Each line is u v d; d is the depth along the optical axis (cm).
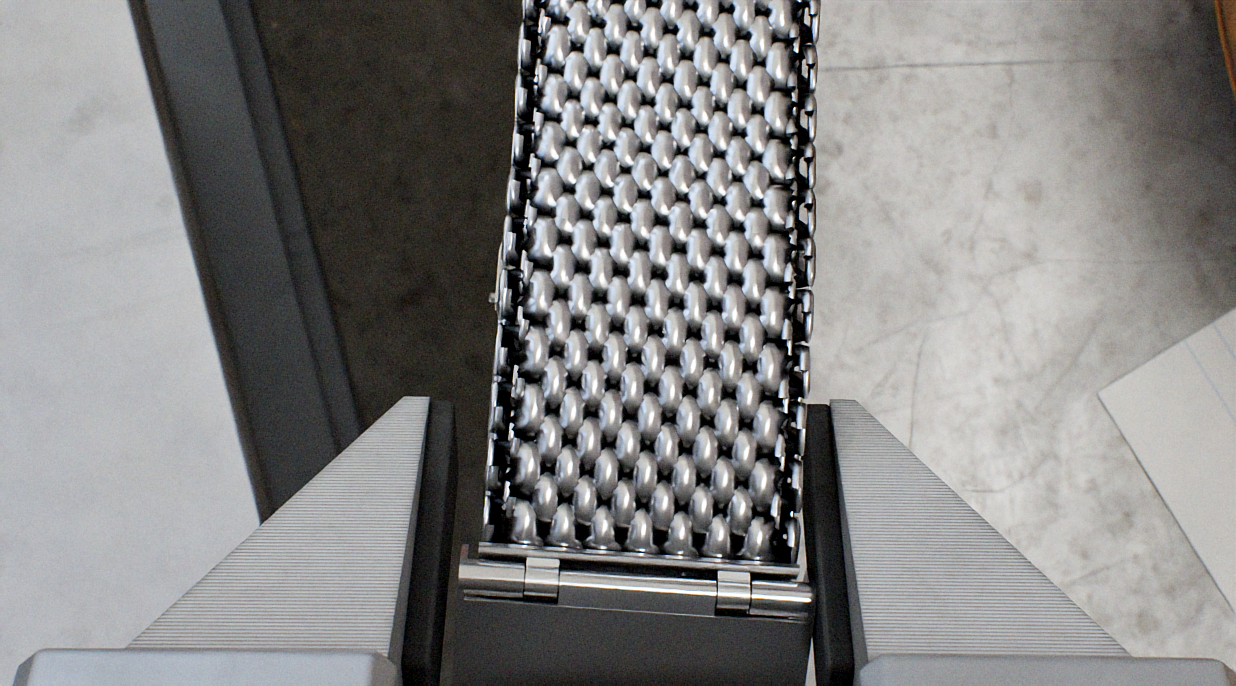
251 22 102.3
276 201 101.5
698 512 15.8
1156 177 42.3
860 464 16.2
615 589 15.7
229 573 15.0
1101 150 42.3
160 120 57.6
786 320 16.0
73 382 56.8
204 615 14.5
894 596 14.8
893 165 42.1
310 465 98.7
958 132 42.2
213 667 13.6
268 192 99.8
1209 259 42.2
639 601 15.7
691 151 16.5
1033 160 42.2
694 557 15.8
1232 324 42.0
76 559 56.3
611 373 15.8
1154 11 42.6
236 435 56.8
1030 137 42.3
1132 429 41.7
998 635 14.4
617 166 16.4
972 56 42.4
